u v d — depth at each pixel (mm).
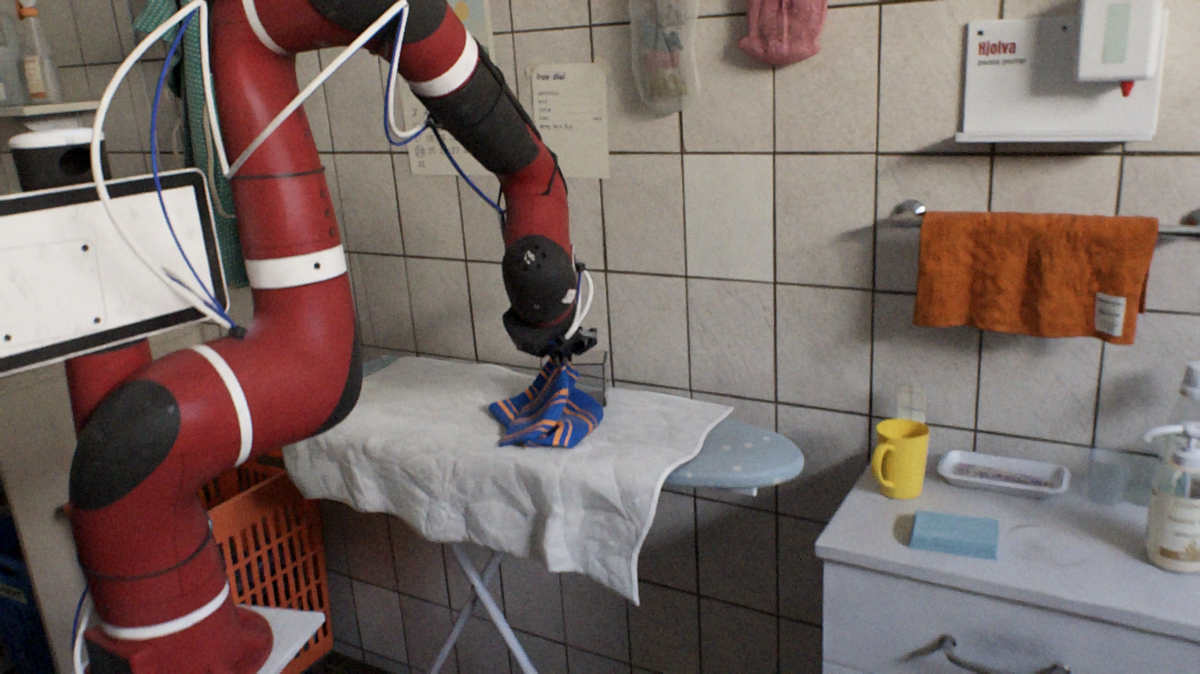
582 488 1351
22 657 2469
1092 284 1202
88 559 972
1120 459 1320
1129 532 1194
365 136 1859
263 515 2041
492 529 1446
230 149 988
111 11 2138
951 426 1430
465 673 2187
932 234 1278
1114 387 1296
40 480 2008
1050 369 1332
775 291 1512
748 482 1312
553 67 1595
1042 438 1365
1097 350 1293
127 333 969
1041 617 1103
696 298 1588
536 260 1182
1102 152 1222
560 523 1373
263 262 1012
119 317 961
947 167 1322
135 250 880
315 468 1615
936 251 1281
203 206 1013
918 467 1296
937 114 1309
